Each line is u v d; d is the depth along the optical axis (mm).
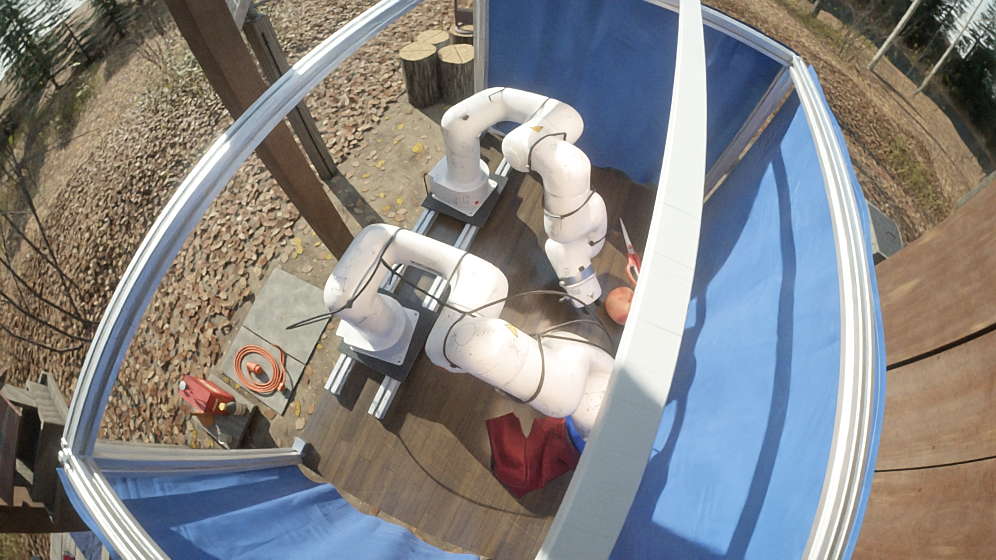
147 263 231
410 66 1888
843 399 216
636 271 876
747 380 458
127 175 2093
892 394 316
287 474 603
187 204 259
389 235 542
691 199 246
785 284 439
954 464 146
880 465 282
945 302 240
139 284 227
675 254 225
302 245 1772
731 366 511
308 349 1542
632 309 218
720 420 496
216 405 1236
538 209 952
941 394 213
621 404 186
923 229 2266
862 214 294
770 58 504
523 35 731
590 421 484
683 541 397
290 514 443
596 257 899
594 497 165
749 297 550
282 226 1812
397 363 738
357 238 547
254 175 2186
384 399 716
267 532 355
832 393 274
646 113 796
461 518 647
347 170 1981
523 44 754
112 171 2095
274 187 1999
